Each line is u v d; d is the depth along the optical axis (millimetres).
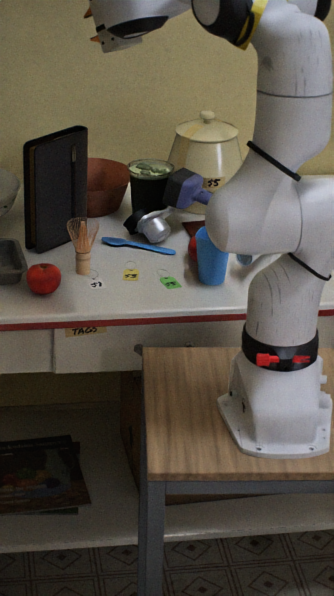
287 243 1820
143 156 2840
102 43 2302
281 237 1809
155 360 2126
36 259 2443
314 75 1733
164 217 2532
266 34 1744
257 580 2812
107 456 2860
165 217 2536
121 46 2278
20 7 2638
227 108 2817
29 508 2659
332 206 1816
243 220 1790
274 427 1876
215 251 2318
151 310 2269
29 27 2662
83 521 2640
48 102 2746
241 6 1728
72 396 3105
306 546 2927
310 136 1762
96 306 2275
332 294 2347
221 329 2344
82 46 2699
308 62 1725
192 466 1849
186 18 2705
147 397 2019
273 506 2707
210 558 2879
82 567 2836
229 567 2851
